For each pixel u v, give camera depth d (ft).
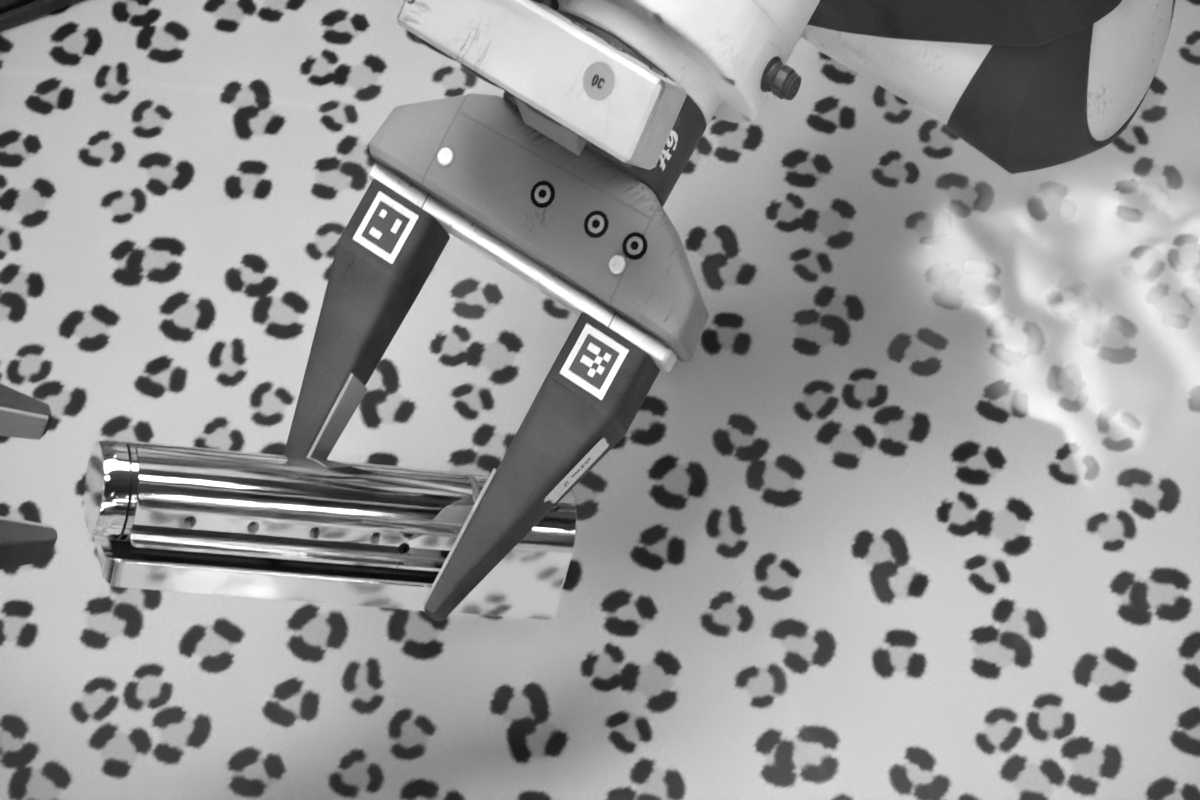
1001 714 3.486
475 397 3.756
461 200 3.230
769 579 3.597
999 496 3.661
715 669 3.527
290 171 3.972
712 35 3.148
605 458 3.701
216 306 3.844
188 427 3.736
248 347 3.806
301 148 3.994
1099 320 3.813
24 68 4.084
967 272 3.860
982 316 3.819
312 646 3.552
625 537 3.634
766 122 4.009
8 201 3.949
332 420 3.237
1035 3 3.265
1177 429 3.715
